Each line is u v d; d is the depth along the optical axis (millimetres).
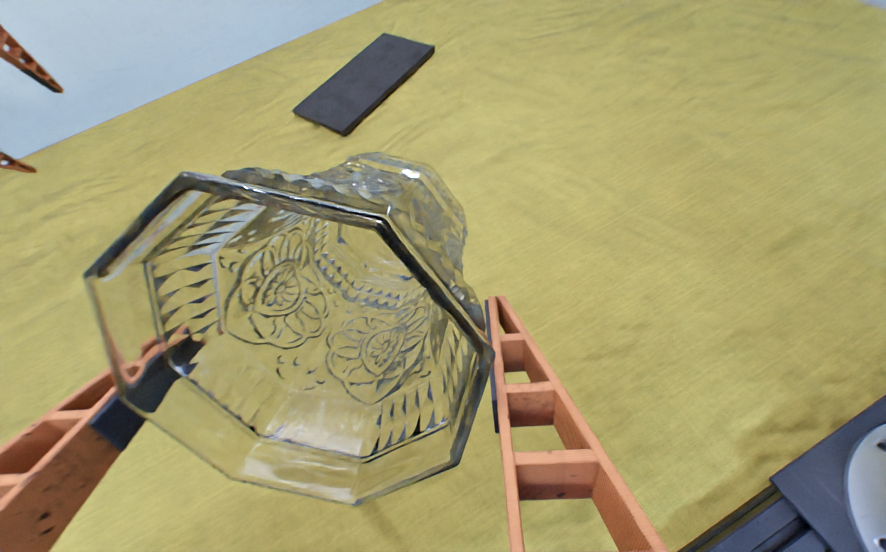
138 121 802
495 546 345
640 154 549
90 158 760
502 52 727
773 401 369
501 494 365
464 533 354
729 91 585
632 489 351
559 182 546
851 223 448
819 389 368
